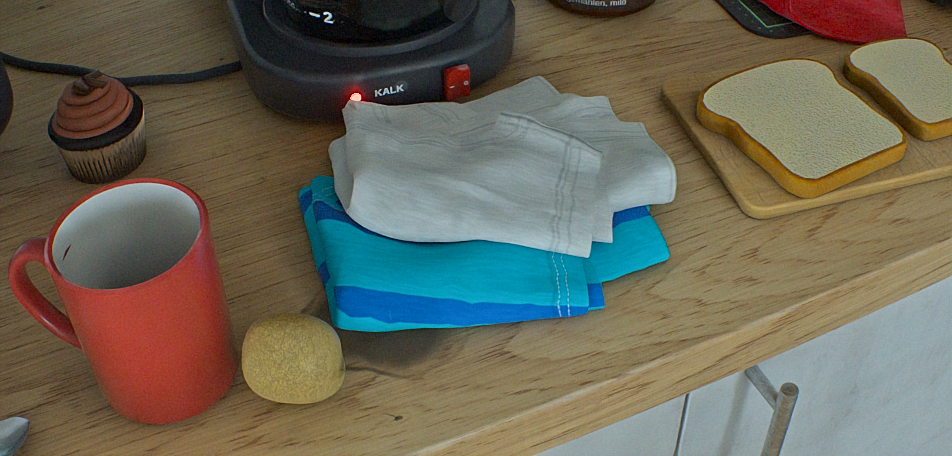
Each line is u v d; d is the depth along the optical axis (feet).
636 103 2.280
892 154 2.045
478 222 1.830
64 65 2.436
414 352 1.769
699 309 1.828
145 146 2.183
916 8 2.604
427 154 1.978
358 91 2.162
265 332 1.599
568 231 1.840
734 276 1.885
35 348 1.786
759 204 1.983
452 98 2.225
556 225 1.843
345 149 2.065
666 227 1.985
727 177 2.047
